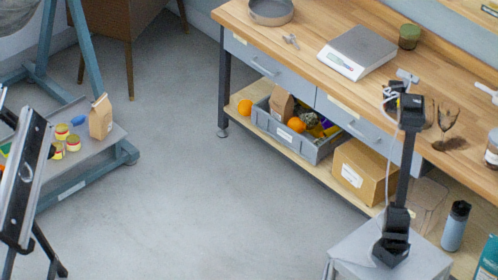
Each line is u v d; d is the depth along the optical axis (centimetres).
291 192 433.0
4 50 474.0
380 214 314.0
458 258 380.9
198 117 468.6
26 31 478.4
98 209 419.3
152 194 427.9
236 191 431.8
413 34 387.1
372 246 322.9
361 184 398.1
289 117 431.9
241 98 449.8
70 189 416.2
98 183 431.3
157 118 466.6
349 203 407.7
